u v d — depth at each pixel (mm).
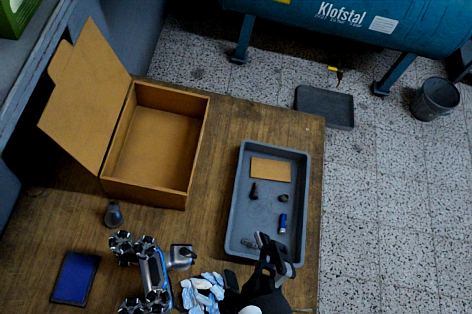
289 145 1101
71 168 969
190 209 968
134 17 1665
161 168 1002
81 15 1082
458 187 2189
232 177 1027
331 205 2012
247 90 2274
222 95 1146
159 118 1071
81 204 931
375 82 2408
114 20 1394
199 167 1025
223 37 2439
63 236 890
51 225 897
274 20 2042
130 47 1708
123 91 949
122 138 989
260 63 2387
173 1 2516
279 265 520
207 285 863
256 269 549
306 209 963
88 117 820
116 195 937
